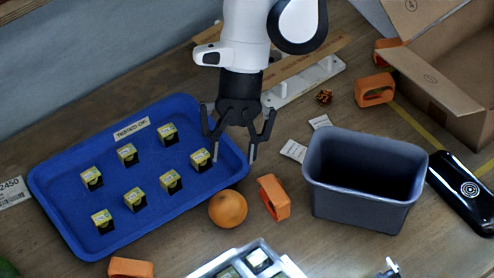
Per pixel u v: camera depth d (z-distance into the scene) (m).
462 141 1.910
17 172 1.879
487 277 1.843
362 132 1.756
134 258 1.757
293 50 1.588
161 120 1.954
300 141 1.922
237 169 1.863
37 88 1.926
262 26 1.667
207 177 1.867
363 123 1.950
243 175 1.832
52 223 1.805
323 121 1.939
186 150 1.908
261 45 1.672
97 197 1.839
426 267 1.739
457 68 2.031
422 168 1.711
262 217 1.811
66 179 1.866
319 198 1.751
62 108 2.014
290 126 1.946
